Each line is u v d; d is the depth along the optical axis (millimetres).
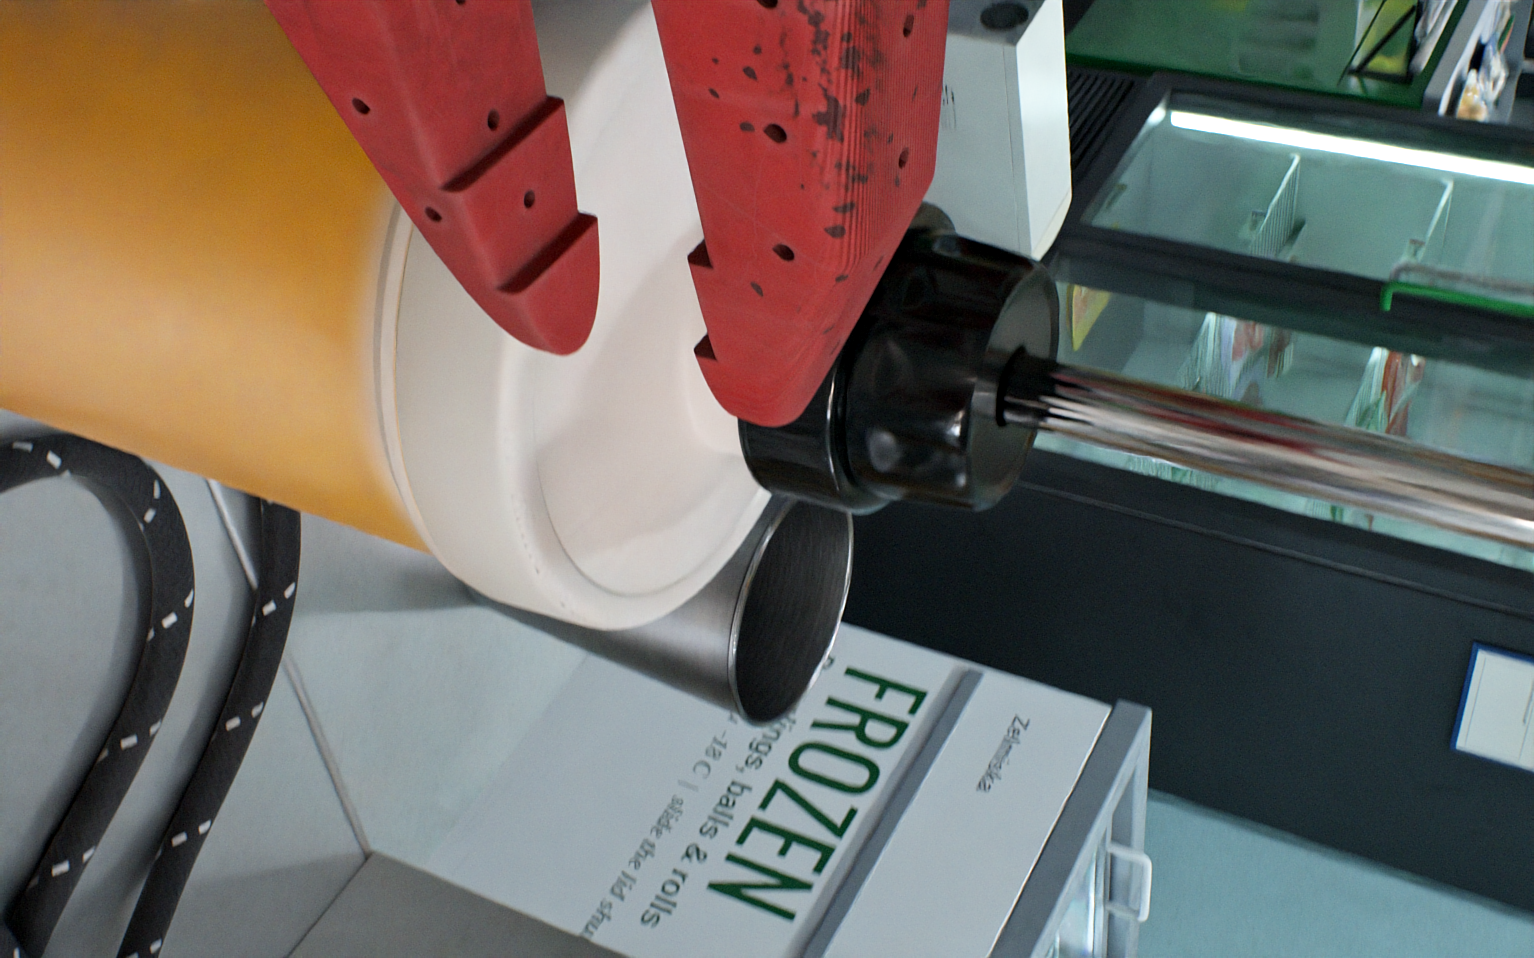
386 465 228
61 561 473
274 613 541
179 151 231
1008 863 2202
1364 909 2838
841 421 219
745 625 661
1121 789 2309
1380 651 2567
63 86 241
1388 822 2787
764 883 2218
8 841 482
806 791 2319
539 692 715
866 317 217
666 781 2357
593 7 217
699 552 262
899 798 2287
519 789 2374
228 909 573
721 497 256
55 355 252
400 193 139
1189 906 2877
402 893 623
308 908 612
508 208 140
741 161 116
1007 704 2392
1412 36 3324
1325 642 2607
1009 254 223
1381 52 3477
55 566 472
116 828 518
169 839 530
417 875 628
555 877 2260
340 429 228
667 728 2426
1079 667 2906
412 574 617
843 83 108
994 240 3015
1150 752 2956
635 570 245
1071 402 218
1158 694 2855
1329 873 2895
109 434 266
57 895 487
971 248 225
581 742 2424
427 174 135
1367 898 2853
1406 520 205
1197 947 2820
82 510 475
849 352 216
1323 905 2852
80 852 491
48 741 485
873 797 2300
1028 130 2828
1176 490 2593
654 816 2316
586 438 222
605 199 214
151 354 240
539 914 2221
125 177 235
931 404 214
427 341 211
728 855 2256
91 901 516
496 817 2343
